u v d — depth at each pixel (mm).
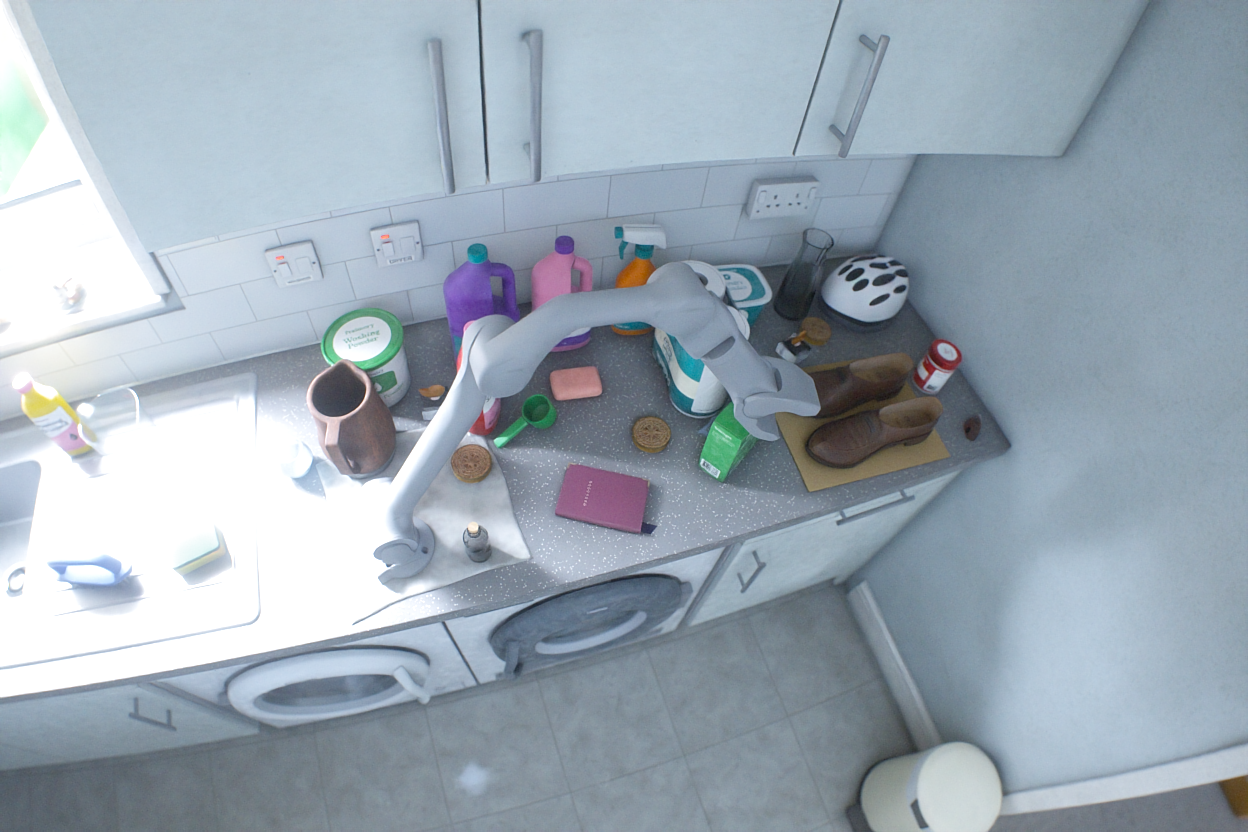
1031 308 1085
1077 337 995
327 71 509
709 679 1762
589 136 668
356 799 1469
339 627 883
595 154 690
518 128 632
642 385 1199
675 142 709
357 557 949
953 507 1417
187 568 887
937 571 1511
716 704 1720
